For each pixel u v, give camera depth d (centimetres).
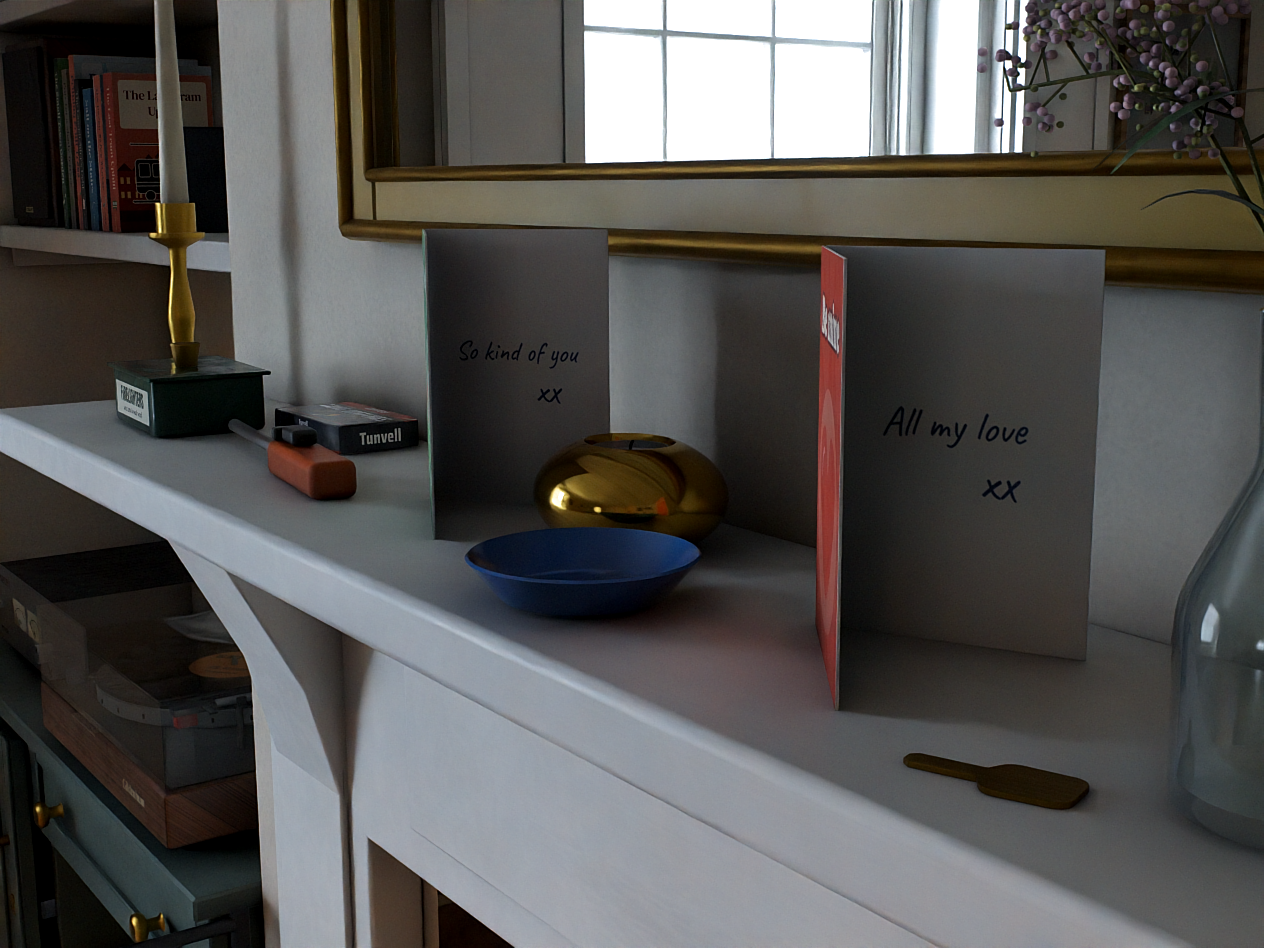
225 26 131.5
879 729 51.1
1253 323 56.4
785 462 78.5
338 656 114.4
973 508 59.3
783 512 79.0
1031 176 61.3
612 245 84.1
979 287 57.9
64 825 190.6
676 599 67.1
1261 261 53.1
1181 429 59.4
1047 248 60.6
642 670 57.4
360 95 106.9
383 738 110.4
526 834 93.6
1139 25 41.4
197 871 149.8
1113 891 39.3
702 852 78.9
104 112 202.4
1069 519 57.6
